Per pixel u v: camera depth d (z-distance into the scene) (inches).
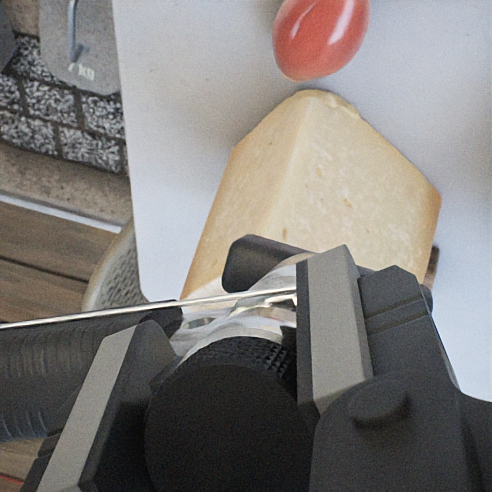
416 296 3.78
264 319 4.16
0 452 55.51
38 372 5.32
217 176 21.30
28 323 5.78
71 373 5.28
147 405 4.04
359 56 17.08
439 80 16.98
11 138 68.93
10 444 55.84
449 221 20.14
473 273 21.39
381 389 2.75
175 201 22.62
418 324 3.55
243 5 16.92
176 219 23.25
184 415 3.57
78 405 3.89
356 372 3.11
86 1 52.06
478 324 23.02
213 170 21.16
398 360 3.37
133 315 5.56
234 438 3.54
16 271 63.43
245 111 19.22
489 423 2.80
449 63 16.59
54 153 68.84
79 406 3.88
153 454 3.62
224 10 17.16
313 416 3.09
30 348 5.37
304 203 16.26
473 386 25.54
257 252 7.29
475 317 22.81
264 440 3.52
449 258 21.20
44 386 5.33
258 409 3.51
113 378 3.99
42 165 68.69
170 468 3.61
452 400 2.64
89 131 65.52
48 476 3.42
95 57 55.59
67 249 64.79
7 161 68.71
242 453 3.54
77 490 3.27
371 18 16.29
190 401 3.56
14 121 67.09
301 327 3.62
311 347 3.43
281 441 3.50
